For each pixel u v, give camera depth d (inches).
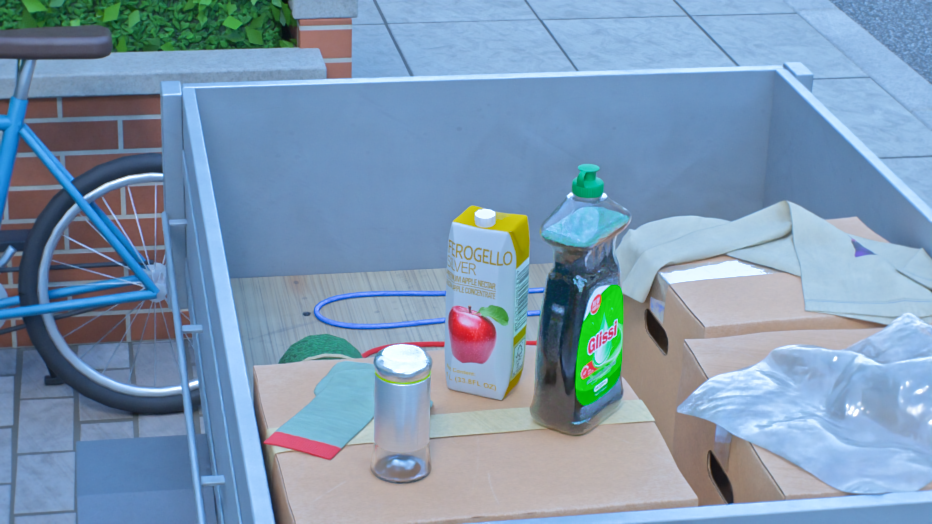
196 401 141.41
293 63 146.40
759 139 125.06
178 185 117.64
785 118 121.84
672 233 102.93
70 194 135.28
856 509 75.11
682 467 89.59
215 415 95.22
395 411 75.25
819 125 116.16
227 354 85.21
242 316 117.31
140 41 149.74
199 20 148.94
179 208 118.21
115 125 145.34
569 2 239.72
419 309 118.88
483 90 120.49
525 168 122.97
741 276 99.08
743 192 126.30
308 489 75.98
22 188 145.93
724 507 74.65
